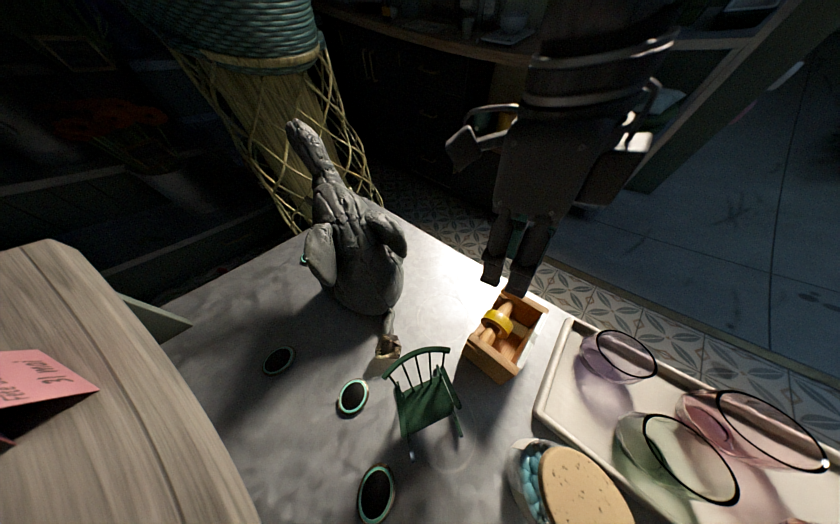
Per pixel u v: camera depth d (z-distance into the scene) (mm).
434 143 1620
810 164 1957
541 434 336
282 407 354
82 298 286
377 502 291
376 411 347
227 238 1386
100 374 241
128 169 1146
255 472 318
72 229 1231
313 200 353
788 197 1762
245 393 367
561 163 145
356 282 352
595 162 157
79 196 1197
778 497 317
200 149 1267
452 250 542
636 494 295
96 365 245
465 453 321
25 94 1097
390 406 350
